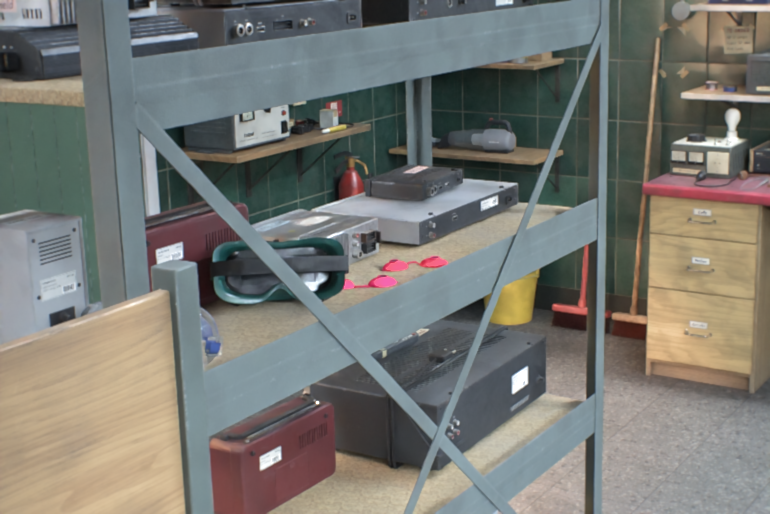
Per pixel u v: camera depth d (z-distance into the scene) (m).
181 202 4.849
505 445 2.193
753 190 4.748
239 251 1.743
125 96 1.242
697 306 4.945
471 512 1.974
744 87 5.235
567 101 5.781
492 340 2.353
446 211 2.111
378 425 2.105
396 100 6.047
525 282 5.812
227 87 1.373
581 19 2.109
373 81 1.609
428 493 2.013
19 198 4.181
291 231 1.932
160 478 1.143
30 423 1.005
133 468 1.111
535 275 5.817
